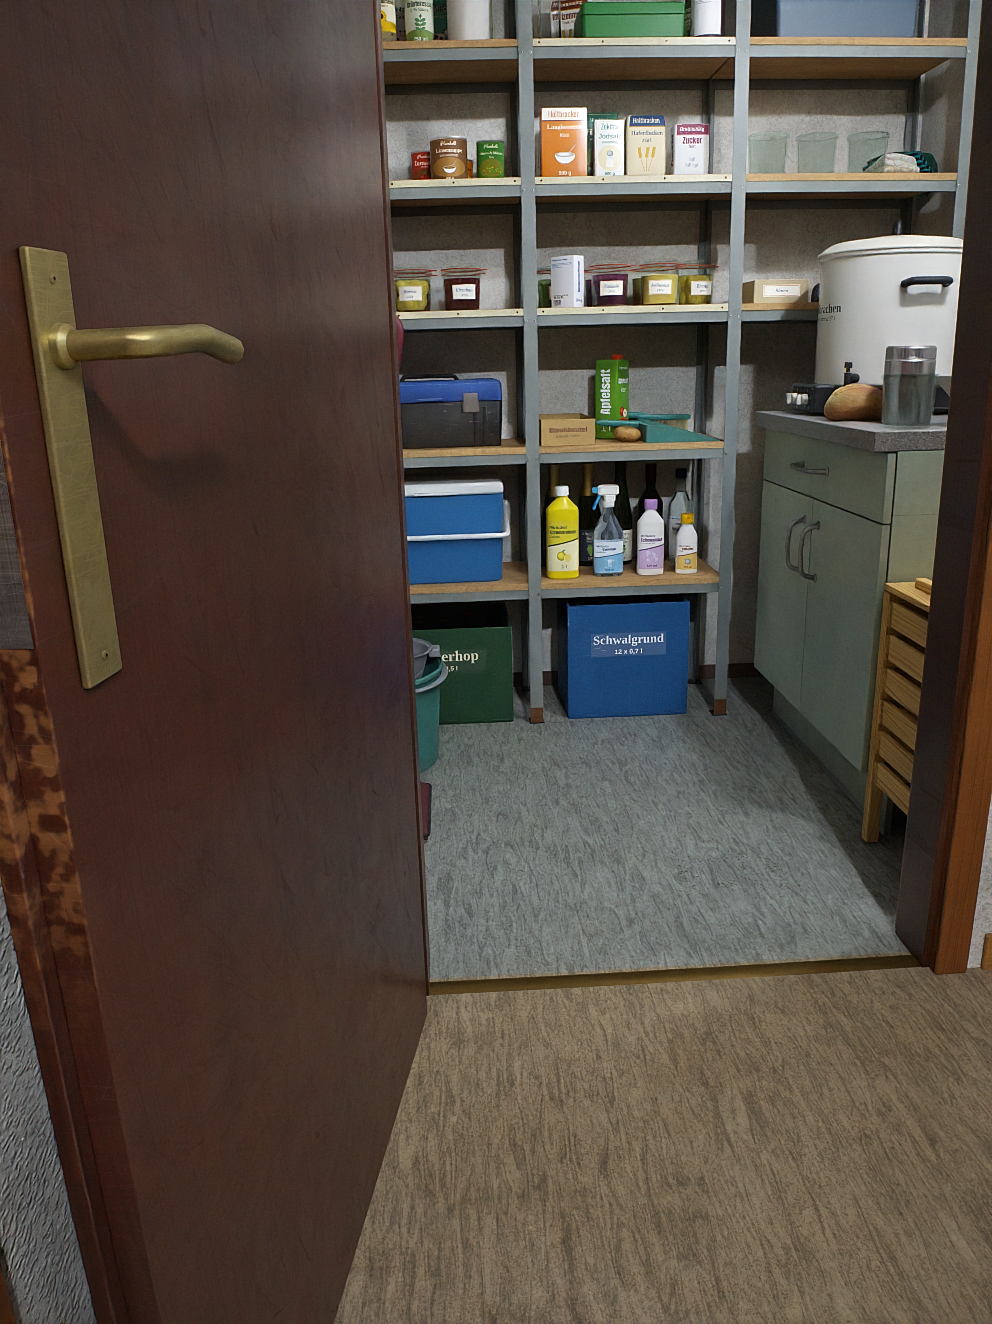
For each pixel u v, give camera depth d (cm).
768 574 272.6
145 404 64.1
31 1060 74.9
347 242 110.1
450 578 283.6
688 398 301.4
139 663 63.8
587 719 294.6
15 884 55.6
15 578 51.4
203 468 73.2
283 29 88.2
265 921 87.1
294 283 92.7
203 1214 73.9
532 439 268.8
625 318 261.1
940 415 235.6
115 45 59.0
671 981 170.1
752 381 300.7
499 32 269.9
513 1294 113.1
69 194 54.6
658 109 277.4
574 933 185.5
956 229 257.4
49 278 51.8
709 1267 115.6
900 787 199.3
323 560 103.0
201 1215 73.6
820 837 218.9
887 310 227.5
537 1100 143.6
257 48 82.0
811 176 252.5
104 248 58.5
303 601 96.7
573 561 284.3
